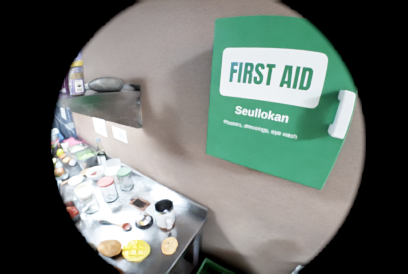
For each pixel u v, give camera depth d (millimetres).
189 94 536
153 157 790
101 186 647
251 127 323
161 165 777
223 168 573
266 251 612
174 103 587
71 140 1326
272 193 502
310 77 235
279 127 294
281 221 520
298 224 487
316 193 421
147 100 662
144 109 694
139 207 701
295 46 230
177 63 516
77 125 1362
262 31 247
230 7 364
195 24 432
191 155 638
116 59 685
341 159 356
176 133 638
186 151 645
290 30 223
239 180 554
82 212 607
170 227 569
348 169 351
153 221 639
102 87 553
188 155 647
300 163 295
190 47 470
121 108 624
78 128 1371
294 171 307
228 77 311
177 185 765
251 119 317
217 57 307
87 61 862
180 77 531
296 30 218
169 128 650
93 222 574
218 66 313
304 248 504
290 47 234
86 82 950
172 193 749
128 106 654
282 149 305
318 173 281
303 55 228
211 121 370
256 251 644
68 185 754
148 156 812
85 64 890
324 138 256
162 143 710
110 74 752
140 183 877
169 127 648
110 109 578
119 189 805
